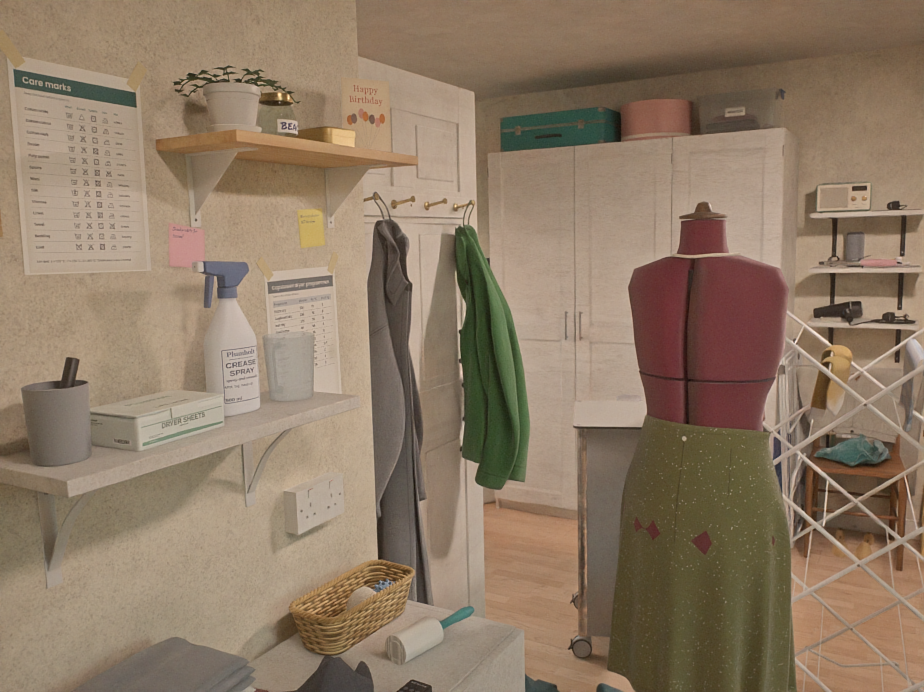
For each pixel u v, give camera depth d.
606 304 4.054
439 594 2.472
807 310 4.077
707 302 1.517
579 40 3.472
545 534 4.136
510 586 3.522
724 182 3.692
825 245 3.997
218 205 1.396
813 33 3.449
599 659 2.892
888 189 3.829
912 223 3.797
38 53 1.102
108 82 1.197
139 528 1.282
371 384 1.933
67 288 1.155
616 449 2.778
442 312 2.413
